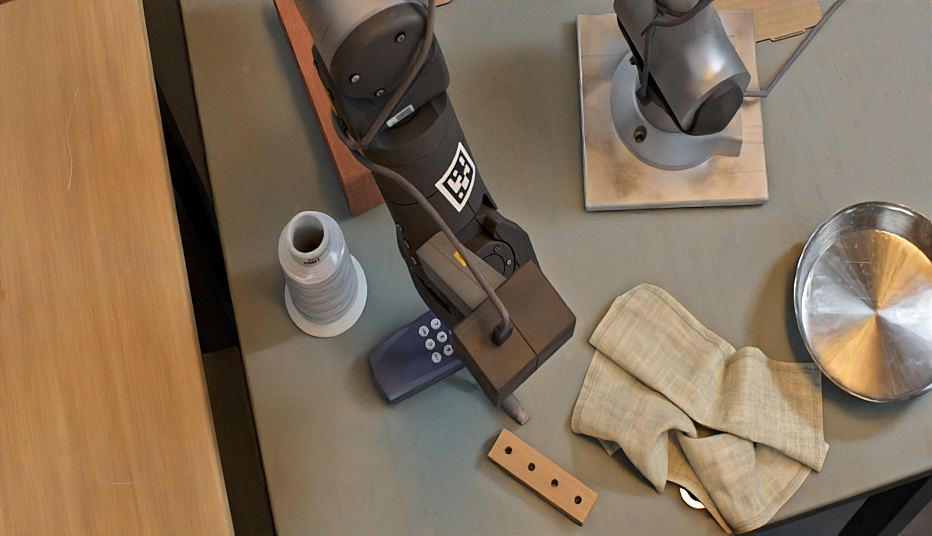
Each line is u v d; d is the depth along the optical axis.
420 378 1.285
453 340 0.995
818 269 1.314
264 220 1.350
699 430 1.285
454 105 1.377
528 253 1.099
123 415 1.178
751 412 1.265
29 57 1.268
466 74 1.385
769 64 1.382
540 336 0.987
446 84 1.005
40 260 1.216
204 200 1.845
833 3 1.399
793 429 1.274
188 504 1.157
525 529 1.268
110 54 1.266
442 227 0.980
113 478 1.164
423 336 1.295
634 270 1.330
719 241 1.336
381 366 1.288
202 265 1.690
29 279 1.211
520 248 1.092
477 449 1.288
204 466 1.165
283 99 1.382
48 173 1.237
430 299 1.140
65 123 1.249
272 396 1.305
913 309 1.302
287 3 1.329
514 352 0.984
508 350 0.984
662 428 1.246
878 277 1.310
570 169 1.357
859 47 1.386
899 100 1.370
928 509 2.049
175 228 1.225
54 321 1.201
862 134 1.361
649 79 1.293
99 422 1.177
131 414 1.178
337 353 1.314
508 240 1.082
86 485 1.163
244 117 1.378
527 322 0.989
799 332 1.311
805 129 1.364
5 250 1.219
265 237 1.345
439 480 1.281
